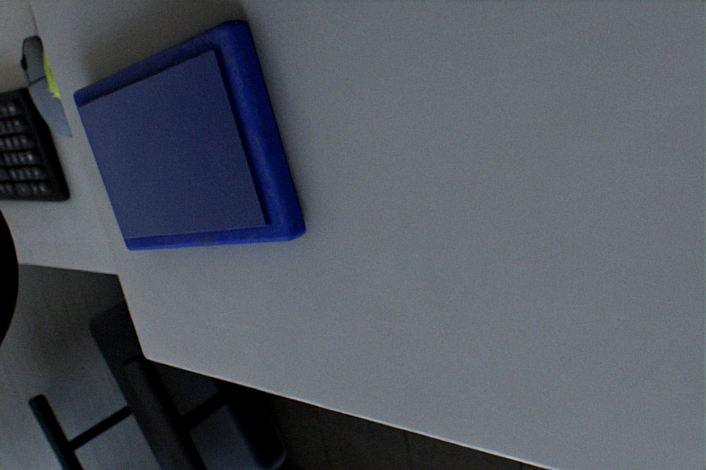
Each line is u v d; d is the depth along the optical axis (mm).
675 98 127
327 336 224
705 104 124
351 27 171
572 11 133
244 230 216
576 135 142
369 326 208
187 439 939
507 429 185
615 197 141
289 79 193
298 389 246
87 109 251
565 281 156
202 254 257
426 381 200
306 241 213
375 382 216
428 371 197
